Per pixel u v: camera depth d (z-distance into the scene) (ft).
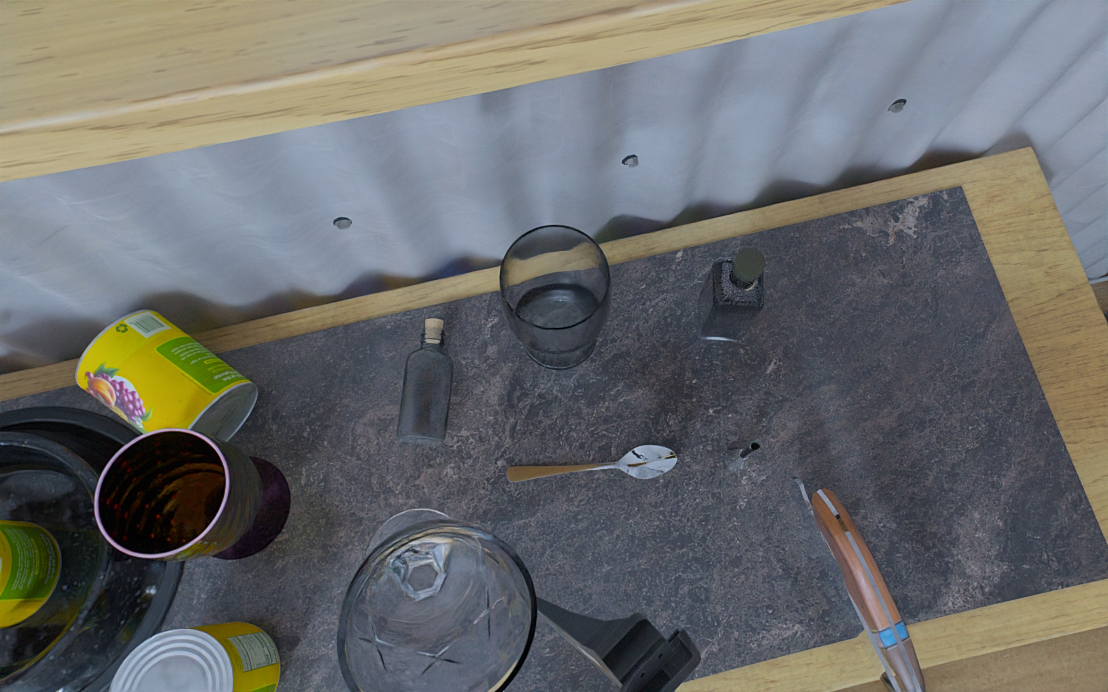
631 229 2.953
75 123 0.666
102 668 2.381
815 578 2.496
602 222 2.771
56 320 2.550
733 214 2.808
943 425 2.624
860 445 2.602
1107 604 2.510
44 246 2.100
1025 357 2.687
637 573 2.488
